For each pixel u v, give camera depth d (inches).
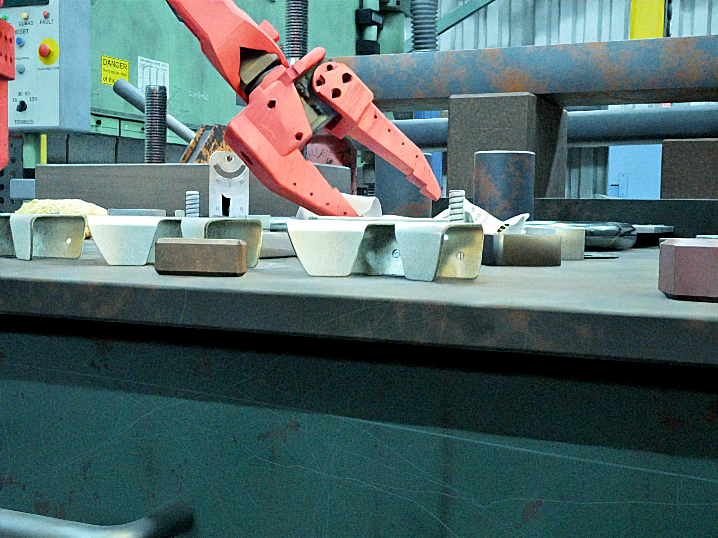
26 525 12.42
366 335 9.90
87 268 13.77
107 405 13.69
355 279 12.44
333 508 12.26
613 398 10.76
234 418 12.82
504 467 11.31
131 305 11.12
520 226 23.73
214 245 12.36
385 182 29.19
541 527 11.16
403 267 12.61
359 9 229.10
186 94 168.77
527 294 10.48
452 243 13.02
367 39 230.51
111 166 33.09
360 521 12.11
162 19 161.79
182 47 167.20
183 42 167.41
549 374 11.10
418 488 11.77
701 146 45.44
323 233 12.89
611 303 9.54
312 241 12.86
